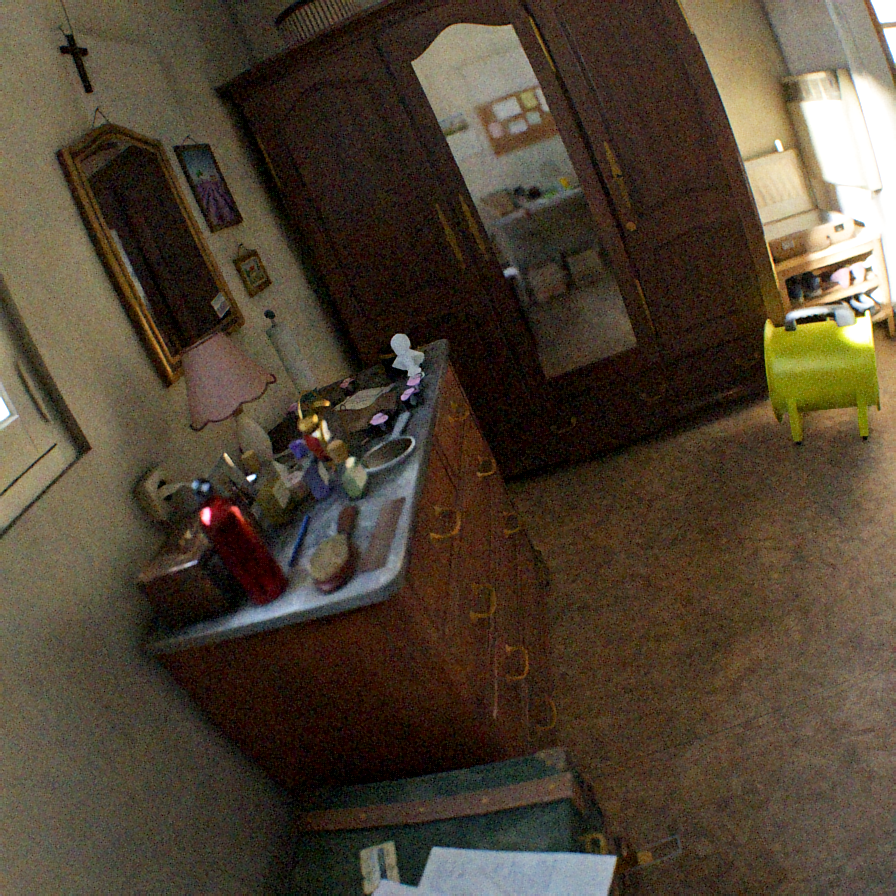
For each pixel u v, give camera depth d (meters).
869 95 1.719
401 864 0.772
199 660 0.908
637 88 1.861
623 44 1.791
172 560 0.870
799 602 1.470
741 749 1.183
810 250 2.217
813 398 1.916
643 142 1.947
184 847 0.779
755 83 2.312
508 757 1.006
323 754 1.002
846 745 1.046
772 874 0.877
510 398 2.391
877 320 2.320
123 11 1.343
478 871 0.721
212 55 1.942
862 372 1.763
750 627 1.484
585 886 0.638
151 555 1.032
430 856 0.771
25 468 0.818
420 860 0.769
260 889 0.880
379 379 1.637
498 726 1.031
